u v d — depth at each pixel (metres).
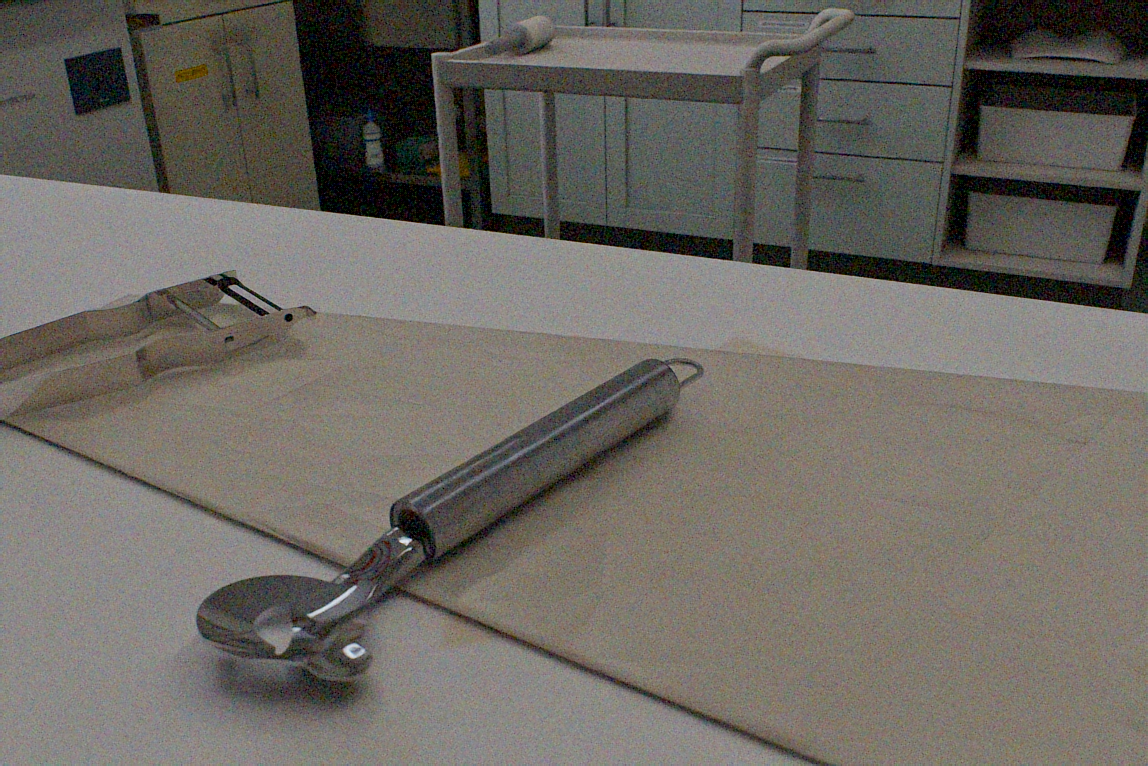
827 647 0.266
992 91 2.905
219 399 0.403
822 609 0.280
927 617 0.275
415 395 0.400
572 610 0.283
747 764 0.235
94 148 2.401
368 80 3.987
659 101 2.941
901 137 2.695
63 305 0.502
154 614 0.290
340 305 0.490
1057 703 0.246
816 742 0.237
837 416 0.375
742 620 0.277
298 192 3.240
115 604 0.294
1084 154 2.612
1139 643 0.263
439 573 0.299
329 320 0.468
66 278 0.536
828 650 0.265
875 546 0.304
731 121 2.869
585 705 0.254
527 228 3.359
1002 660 0.260
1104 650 0.261
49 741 0.247
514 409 0.387
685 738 0.243
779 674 0.258
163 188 2.778
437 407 0.391
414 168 3.452
